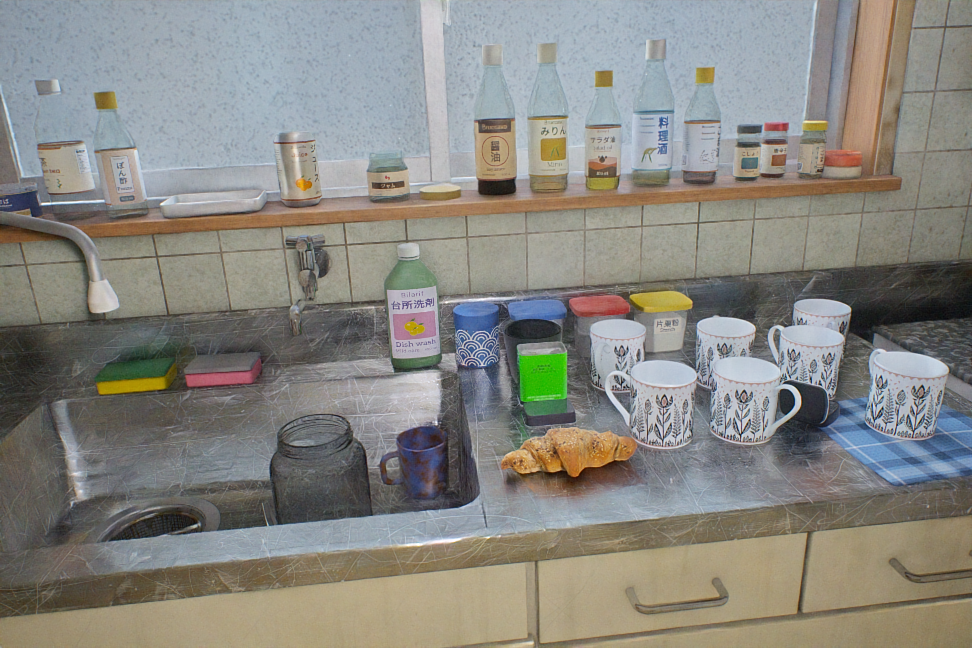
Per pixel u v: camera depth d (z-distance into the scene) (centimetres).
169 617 74.1
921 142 122.3
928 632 86.8
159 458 114.4
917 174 124.1
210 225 110.5
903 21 115.9
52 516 107.8
